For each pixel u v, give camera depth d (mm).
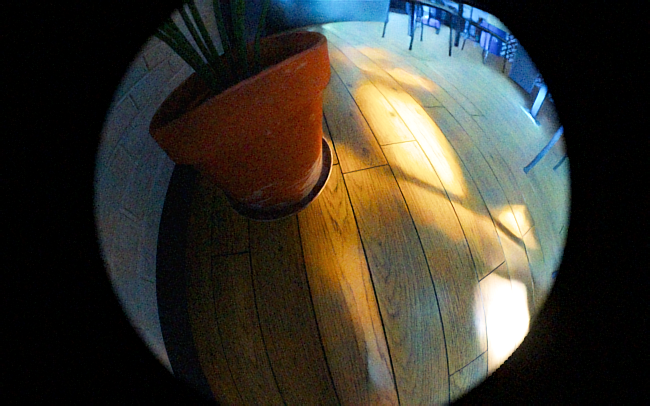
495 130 471
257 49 200
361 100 561
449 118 501
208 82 177
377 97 568
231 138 157
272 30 1782
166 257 267
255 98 140
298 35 245
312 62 161
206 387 142
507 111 553
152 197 269
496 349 147
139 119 212
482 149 426
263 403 154
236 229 371
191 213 403
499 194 345
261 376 200
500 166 389
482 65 969
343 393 179
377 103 548
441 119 498
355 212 369
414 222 345
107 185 123
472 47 1564
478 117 508
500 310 202
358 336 248
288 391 182
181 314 236
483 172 385
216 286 305
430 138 455
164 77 275
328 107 553
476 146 434
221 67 171
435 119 498
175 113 227
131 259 161
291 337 253
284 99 162
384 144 452
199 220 390
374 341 239
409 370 191
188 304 276
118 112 130
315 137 288
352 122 504
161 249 258
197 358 194
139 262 186
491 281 247
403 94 576
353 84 626
